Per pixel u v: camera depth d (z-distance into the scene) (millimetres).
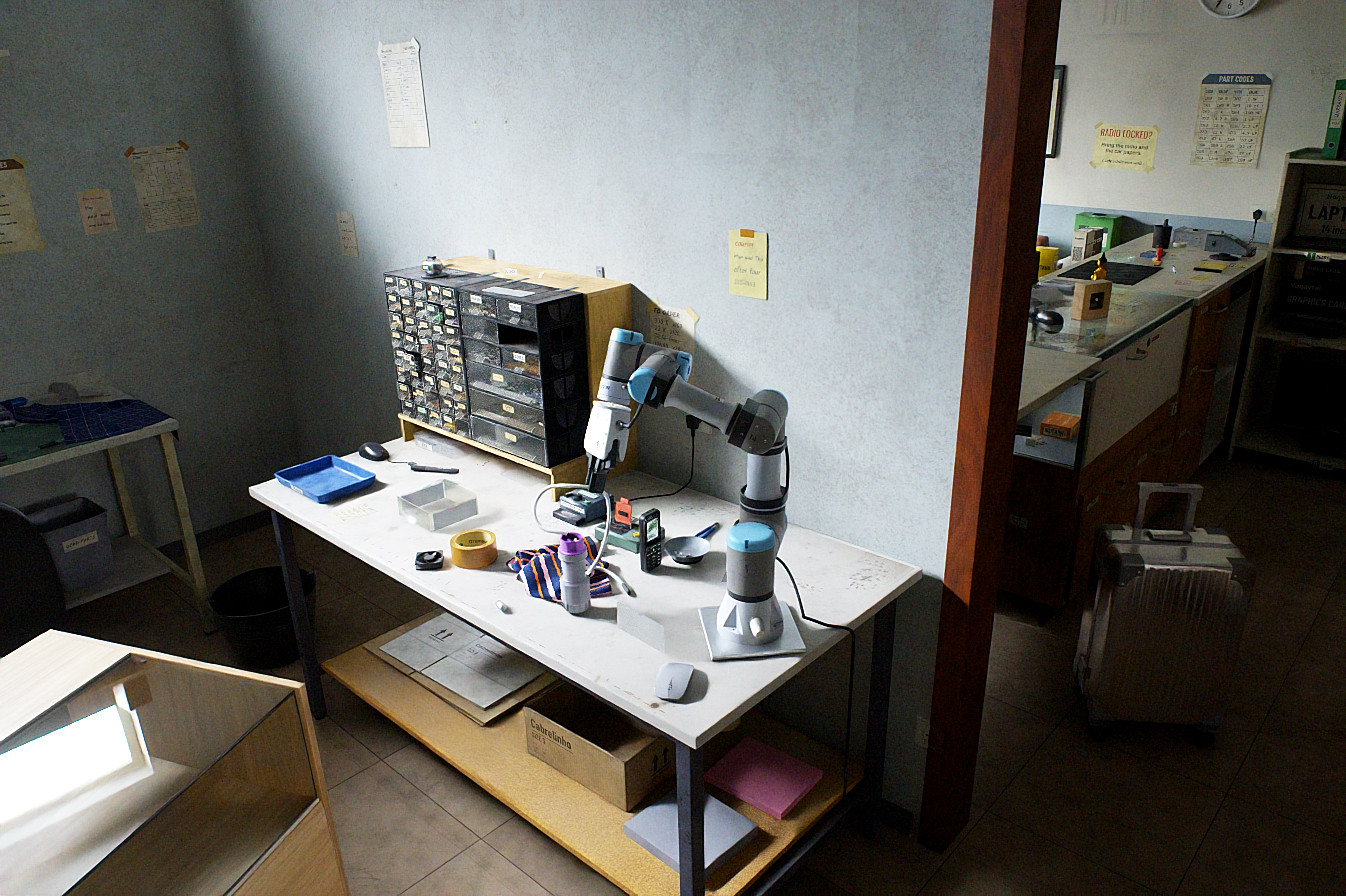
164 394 3663
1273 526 3855
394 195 3073
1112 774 2542
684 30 2120
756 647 1798
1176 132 4622
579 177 2479
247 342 3860
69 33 3145
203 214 3614
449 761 2396
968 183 1786
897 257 1932
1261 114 4356
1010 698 2864
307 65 3202
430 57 2747
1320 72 4156
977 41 1697
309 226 3504
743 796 2224
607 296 2411
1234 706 2790
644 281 2431
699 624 1898
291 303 3778
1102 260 3504
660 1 2141
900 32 1788
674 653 1806
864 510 2174
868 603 1955
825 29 1890
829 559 2133
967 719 2206
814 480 2247
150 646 3237
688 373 1848
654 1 2152
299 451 4128
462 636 2865
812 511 2278
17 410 3151
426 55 2757
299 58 3223
